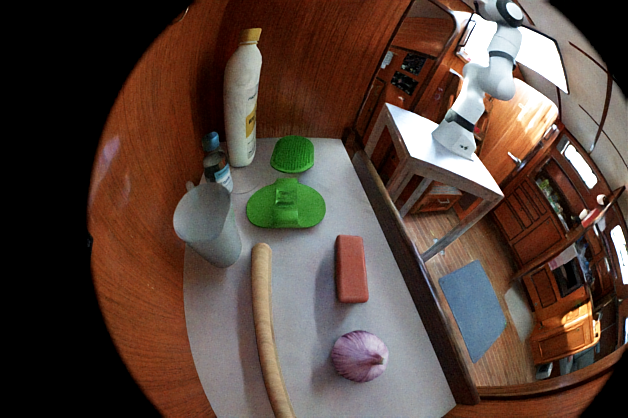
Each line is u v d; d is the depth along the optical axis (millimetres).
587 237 1170
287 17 127
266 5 84
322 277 219
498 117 1322
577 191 1229
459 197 1818
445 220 1873
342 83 294
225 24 74
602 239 845
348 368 135
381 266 259
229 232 198
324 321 188
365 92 330
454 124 553
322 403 124
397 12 166
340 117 366
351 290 192
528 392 78
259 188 257
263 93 244
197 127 166
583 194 1100
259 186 259
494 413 86
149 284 61
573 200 1323
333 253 244
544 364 1008
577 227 1147
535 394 66
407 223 1624
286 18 128
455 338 185
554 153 1409
